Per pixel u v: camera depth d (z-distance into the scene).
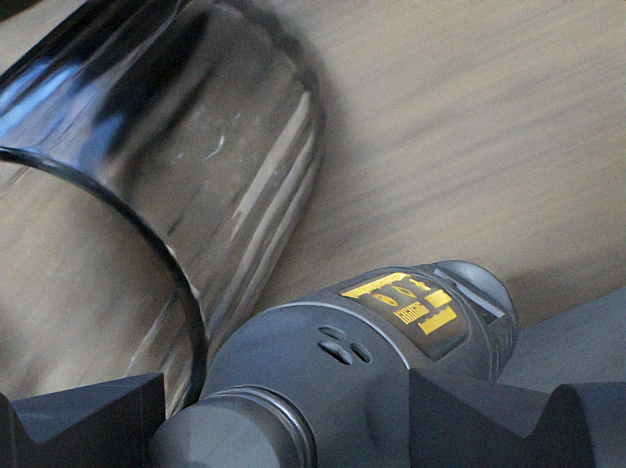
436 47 0.300
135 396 0.163
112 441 0.153
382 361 0.176
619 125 0.296
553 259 0.318
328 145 0.321
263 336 0.178
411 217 0.324
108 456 0.151
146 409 0.169
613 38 0.287
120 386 0.165
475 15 0.294
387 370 0.176
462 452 0.147
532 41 0.293
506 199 0.314
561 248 0.315
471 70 0.301
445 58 0.301
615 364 0.277
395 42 0.303
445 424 0.155
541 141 0.304
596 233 0.311
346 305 0.183
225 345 0.184
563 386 0.109
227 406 0.152
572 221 0.311
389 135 0.315
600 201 0.307
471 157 0.311
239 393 0.158
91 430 0.144
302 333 0.174
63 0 0.322
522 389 0.154
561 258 0.317
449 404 0.153
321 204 0.329
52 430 0.134
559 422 0.111
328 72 0.312
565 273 0.318
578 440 0.106
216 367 0.177
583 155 0.302
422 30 0.299
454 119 0.308
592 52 0.290
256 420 0.151
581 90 0.295
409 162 0.317
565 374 0.287
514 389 0.154
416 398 0.172
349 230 0.330
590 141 0.300
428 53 0.302
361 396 0.170
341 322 0.178
